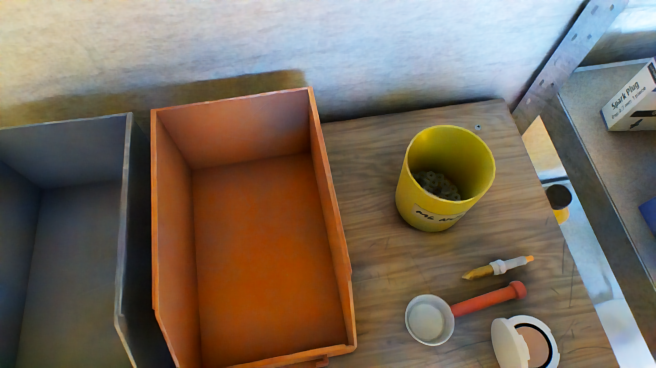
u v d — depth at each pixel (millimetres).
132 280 353
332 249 429
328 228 436
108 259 458
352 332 360
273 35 413
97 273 452
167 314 337
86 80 425
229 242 467
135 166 393
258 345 421
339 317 433
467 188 470
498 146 526
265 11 386
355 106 543
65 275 451
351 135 533
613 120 472
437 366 417
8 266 420
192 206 481
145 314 370
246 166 508
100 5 353
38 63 396
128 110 477
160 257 342
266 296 442
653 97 427
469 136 427
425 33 446
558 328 433
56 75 413
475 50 484
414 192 411
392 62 479
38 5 343
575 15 459
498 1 423
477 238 474
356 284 452
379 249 468
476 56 494
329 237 442
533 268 460
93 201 488
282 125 457
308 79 481
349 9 400
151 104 474
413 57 477
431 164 492
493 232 478
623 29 494
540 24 463
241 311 435
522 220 484
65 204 486
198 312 431
